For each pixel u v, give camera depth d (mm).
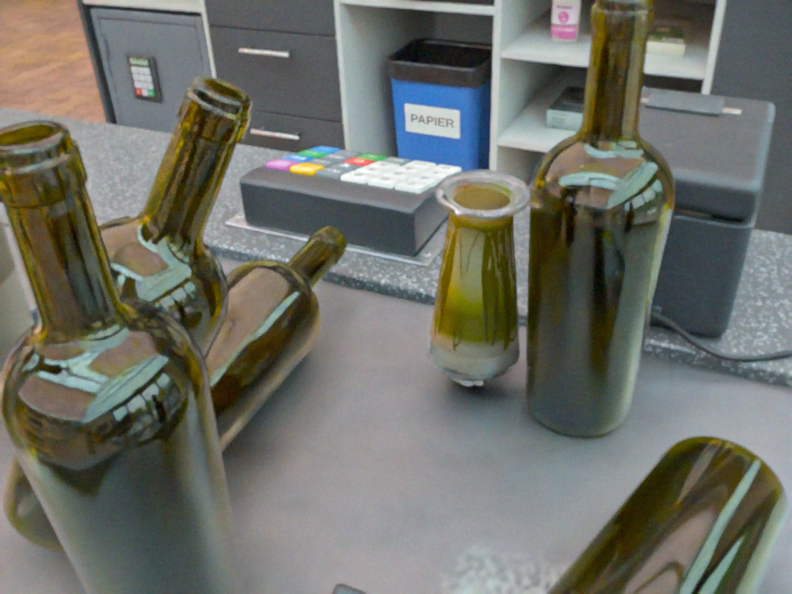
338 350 639
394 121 2594
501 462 530
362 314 680
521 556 466
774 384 584
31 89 3944
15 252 772
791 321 628
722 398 574
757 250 720
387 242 731
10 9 5443
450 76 2194
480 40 2681
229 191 863
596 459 529
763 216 1920
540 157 2607
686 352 605
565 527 482
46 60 4358
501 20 1948
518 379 601
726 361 594
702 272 580
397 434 556
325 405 584
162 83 2534
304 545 479
